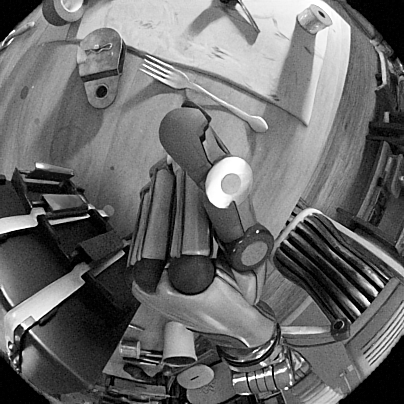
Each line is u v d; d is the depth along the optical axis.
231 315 0.068
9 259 0.066
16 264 0.069
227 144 0.239
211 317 0.065
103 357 0.070
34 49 0.140
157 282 0.069
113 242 0.162
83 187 0.237
